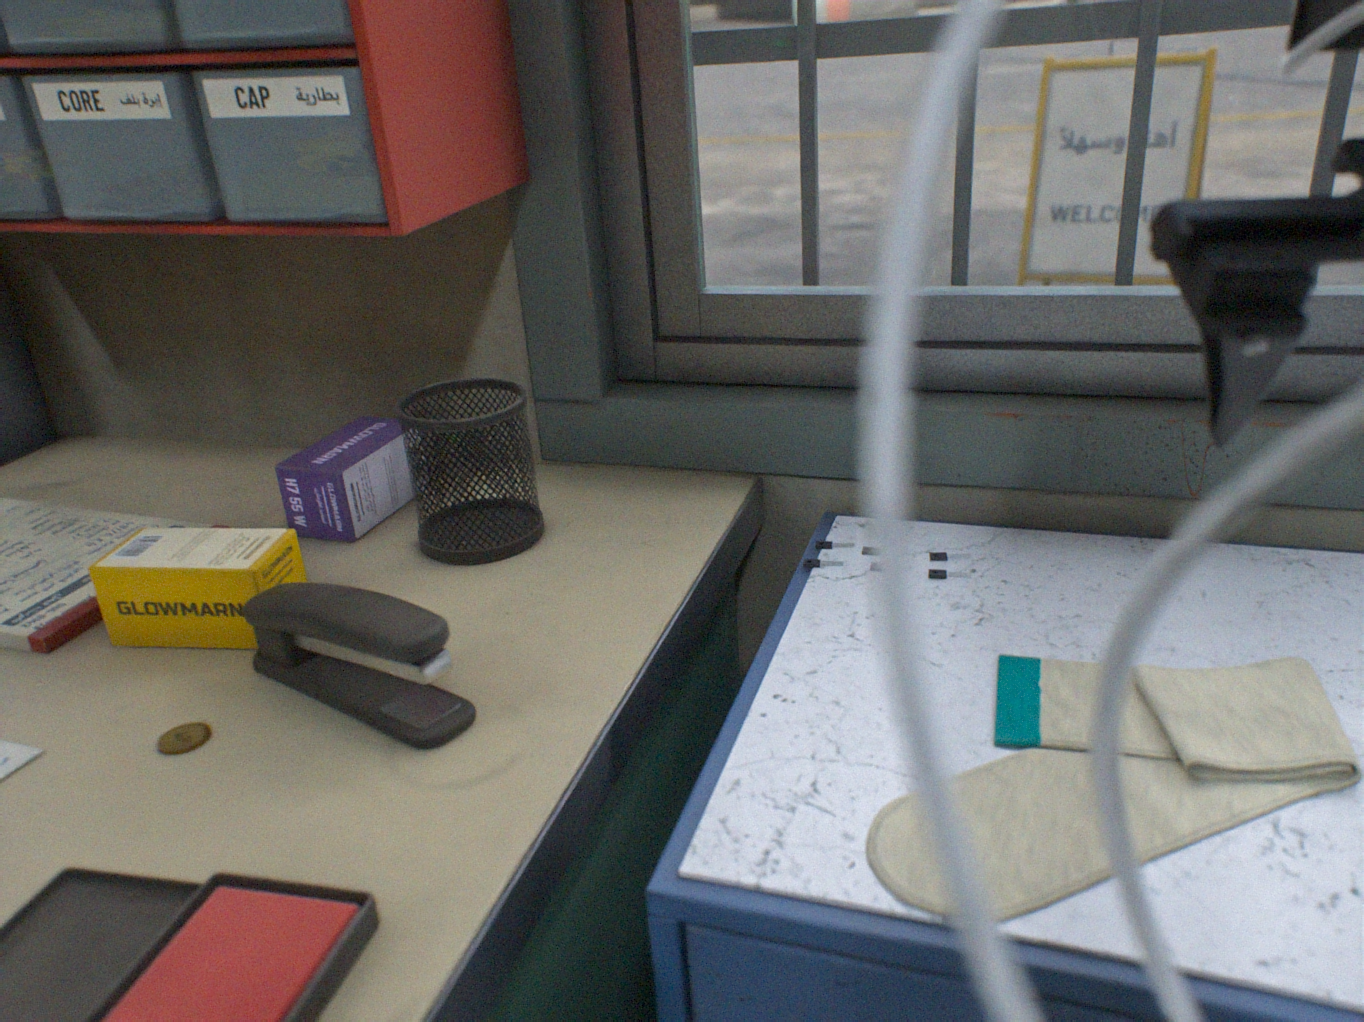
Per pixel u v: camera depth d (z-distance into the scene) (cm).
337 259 87.4
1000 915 47.3
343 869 50.3
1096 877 48.9
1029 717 58.7
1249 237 36.7
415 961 45.3
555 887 52.7
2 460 98.5
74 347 98.9
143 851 52.5
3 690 65.6
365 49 61.4
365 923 45.9
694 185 81.3
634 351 86.2
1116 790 23.2
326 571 75.6
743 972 50.6
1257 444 72.0
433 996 43.8
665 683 65.7
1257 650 63.2
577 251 80.7
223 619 66.7
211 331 93.8
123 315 95.9
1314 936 45.9
